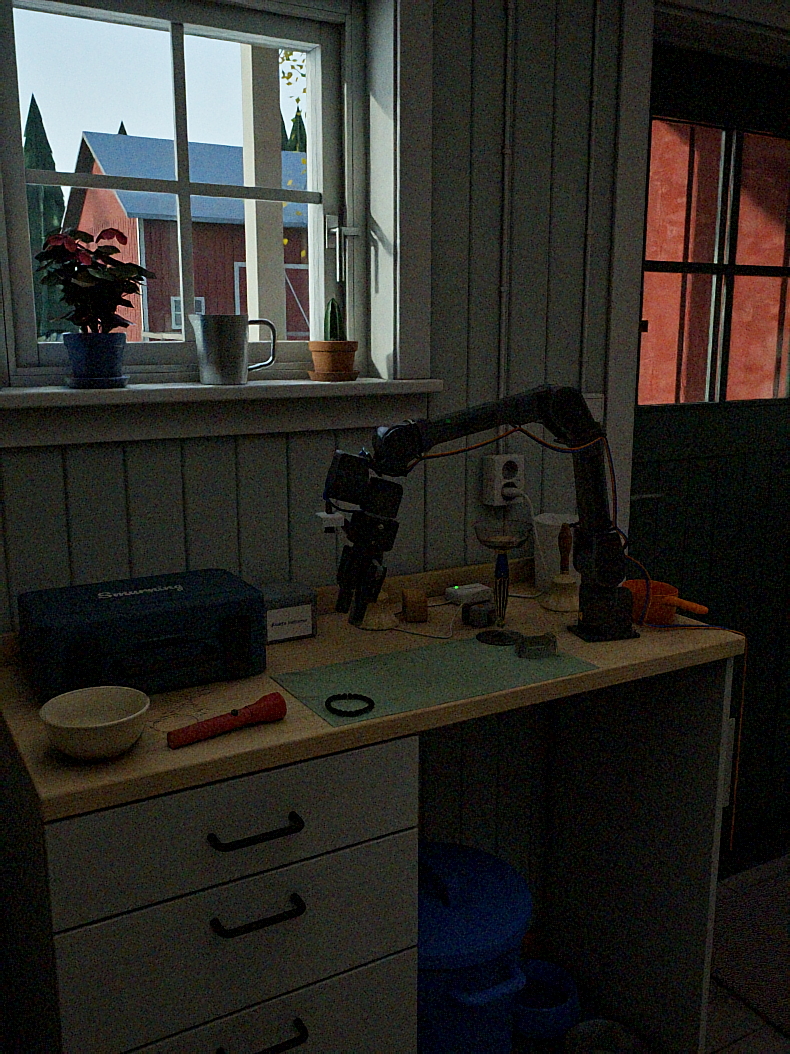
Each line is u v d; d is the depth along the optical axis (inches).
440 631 65.43
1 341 59.57
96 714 48.51
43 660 51.04
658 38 81.30
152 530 62.44
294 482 66.94
